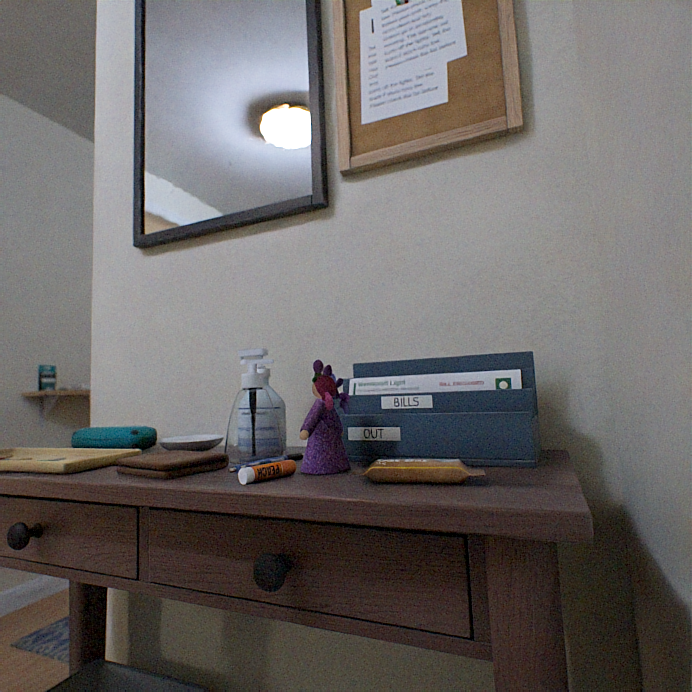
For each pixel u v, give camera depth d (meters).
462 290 0.702
